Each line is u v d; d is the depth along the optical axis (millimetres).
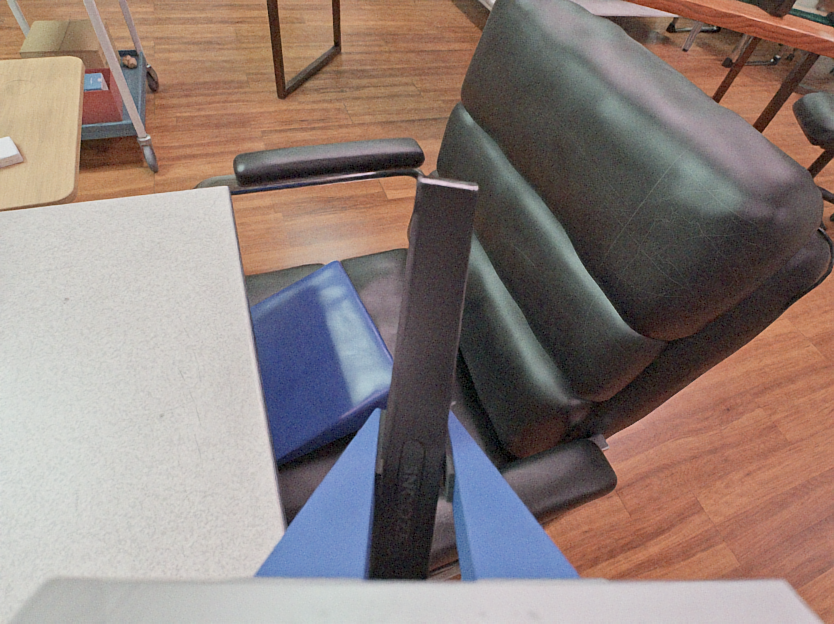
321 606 55
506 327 590
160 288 468
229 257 507
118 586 56
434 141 2063
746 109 2760
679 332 403
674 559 1065
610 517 1108
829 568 1094
